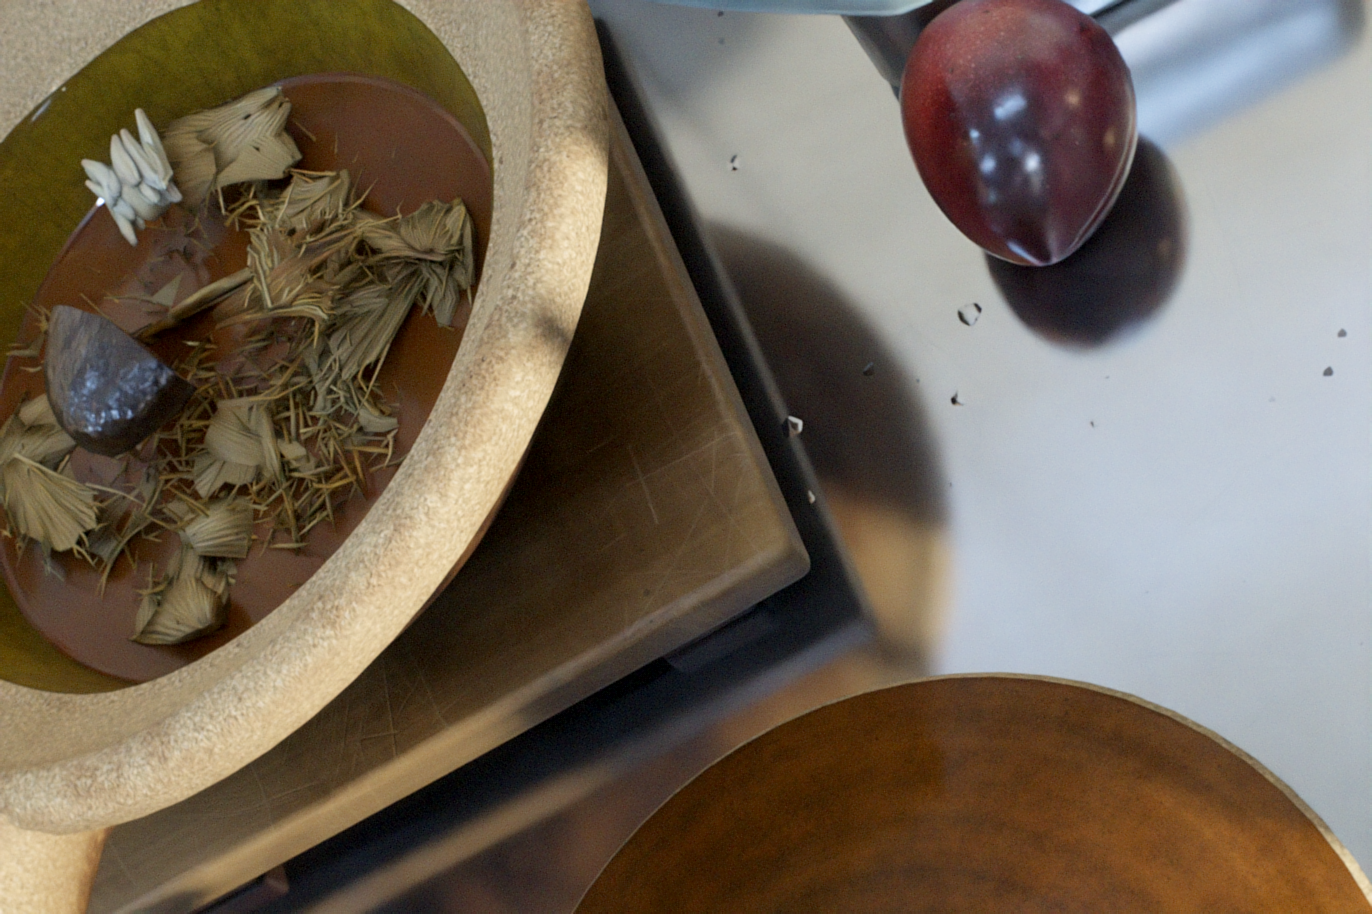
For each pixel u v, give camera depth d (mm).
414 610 332
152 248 455
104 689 387
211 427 410
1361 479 364
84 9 452
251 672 329
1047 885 339
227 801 415
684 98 471
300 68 453
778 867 363
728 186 455
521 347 331
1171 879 333
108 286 457
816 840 362
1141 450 386
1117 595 376
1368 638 352
